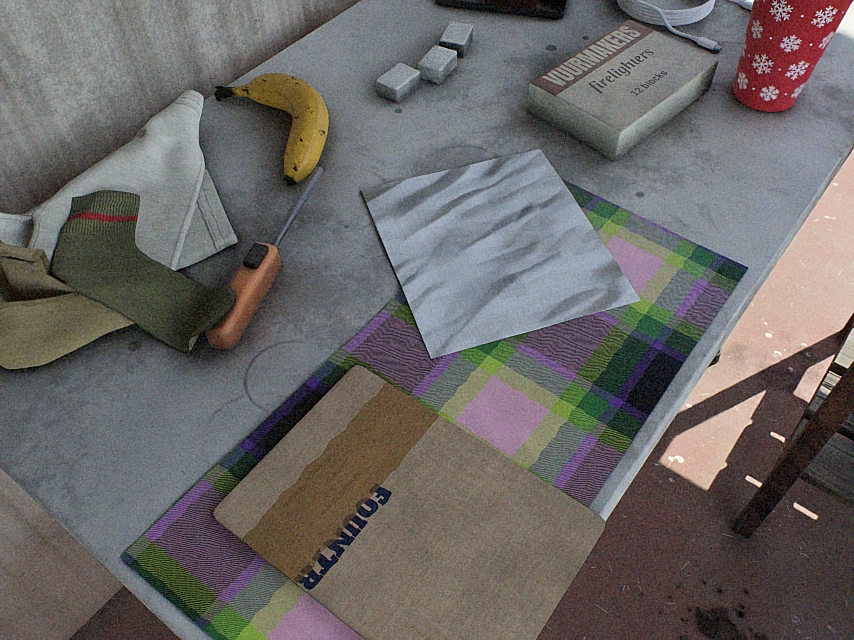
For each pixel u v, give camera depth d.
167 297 0.597
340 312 0.602
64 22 0.686
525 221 0.661
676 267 0.628
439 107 0.768
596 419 0.538
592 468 0.514
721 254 0.638
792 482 1.091
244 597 0.462
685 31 0.850
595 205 0.674
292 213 0.642
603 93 0.721
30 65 0.680
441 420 0.533
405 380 0.560
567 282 0.617
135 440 0.532
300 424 0.532
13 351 0.561
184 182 0.684
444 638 0.442
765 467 1.331
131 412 0.546
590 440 0.527
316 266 0.633
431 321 0.593
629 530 1.261
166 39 0.781
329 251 0.644
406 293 0.611
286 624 0.452
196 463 0.520
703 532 1.258
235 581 0.468
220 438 0.532
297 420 0.539
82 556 1.089
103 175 0.668
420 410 0.539
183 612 0.458
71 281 0.584
